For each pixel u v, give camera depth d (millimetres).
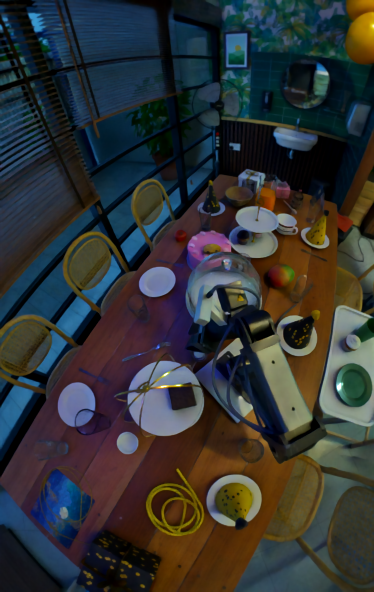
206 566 345
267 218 906
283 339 722
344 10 781
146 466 535
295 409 302
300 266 914
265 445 544
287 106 1737
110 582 267
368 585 474
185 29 1469
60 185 867
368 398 562
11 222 733
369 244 1951
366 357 659
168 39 889
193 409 472
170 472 522
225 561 350
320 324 748
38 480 492
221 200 1246
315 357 680
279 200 1222
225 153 2618
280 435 283
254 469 506
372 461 901
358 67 1079
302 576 590
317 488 621
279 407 308
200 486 493
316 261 923
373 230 1860
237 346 728
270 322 374
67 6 399
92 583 270
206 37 1493
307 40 1111
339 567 313
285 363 343
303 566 625
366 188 1707
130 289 922
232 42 1384
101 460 546
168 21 801
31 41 399
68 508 445
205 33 1456
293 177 2434
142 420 464
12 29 331
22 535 751
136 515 445
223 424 596
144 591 265
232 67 1613
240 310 447
